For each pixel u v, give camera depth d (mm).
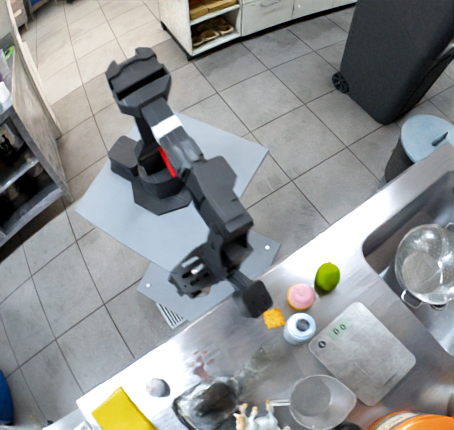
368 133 2145
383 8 1551
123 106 465
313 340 759
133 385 630
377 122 2203
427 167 1072
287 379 720
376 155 2074
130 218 812
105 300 1395
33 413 938
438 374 775
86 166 1700
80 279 1405
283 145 1994
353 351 761
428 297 1121
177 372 675
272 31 2496
